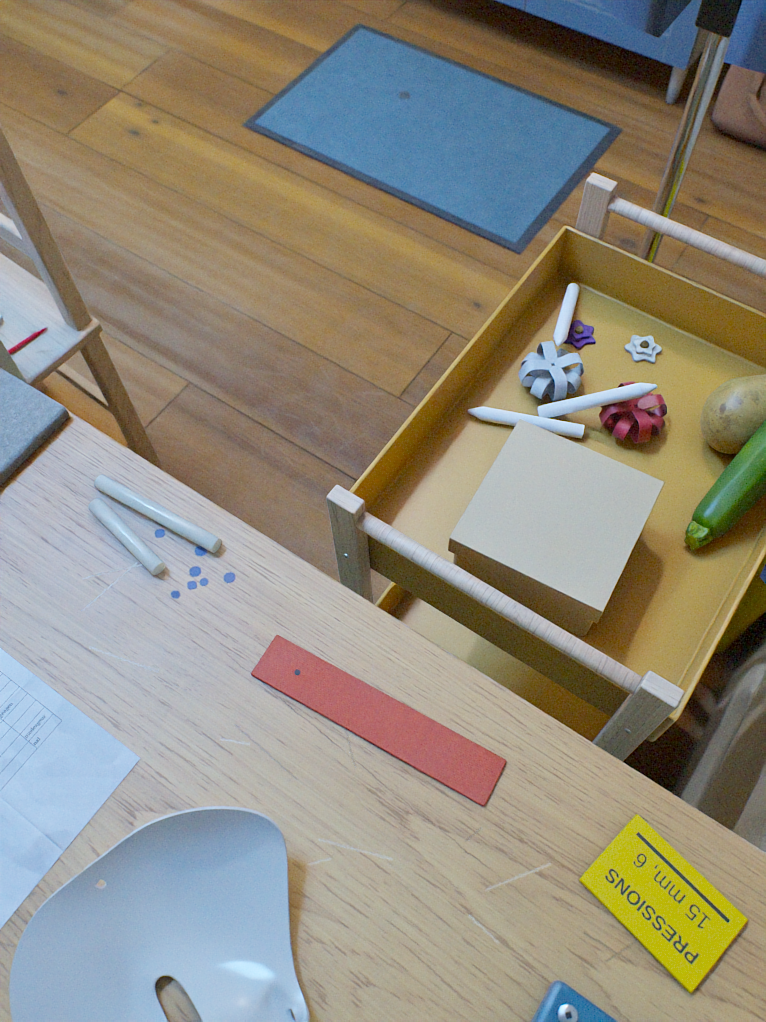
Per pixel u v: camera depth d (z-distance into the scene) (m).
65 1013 0.429
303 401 1.731
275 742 0.507
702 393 0.859
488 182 2.015
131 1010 0.440
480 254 1.915
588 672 0.666
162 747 0.507
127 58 2.277
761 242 1.917
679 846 0.476
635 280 0.884
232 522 0.579
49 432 0.610
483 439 0.838
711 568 0.768
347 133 2.107
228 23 2.343
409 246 1.931
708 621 0.744
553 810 0.486
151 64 2.265
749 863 0.471
